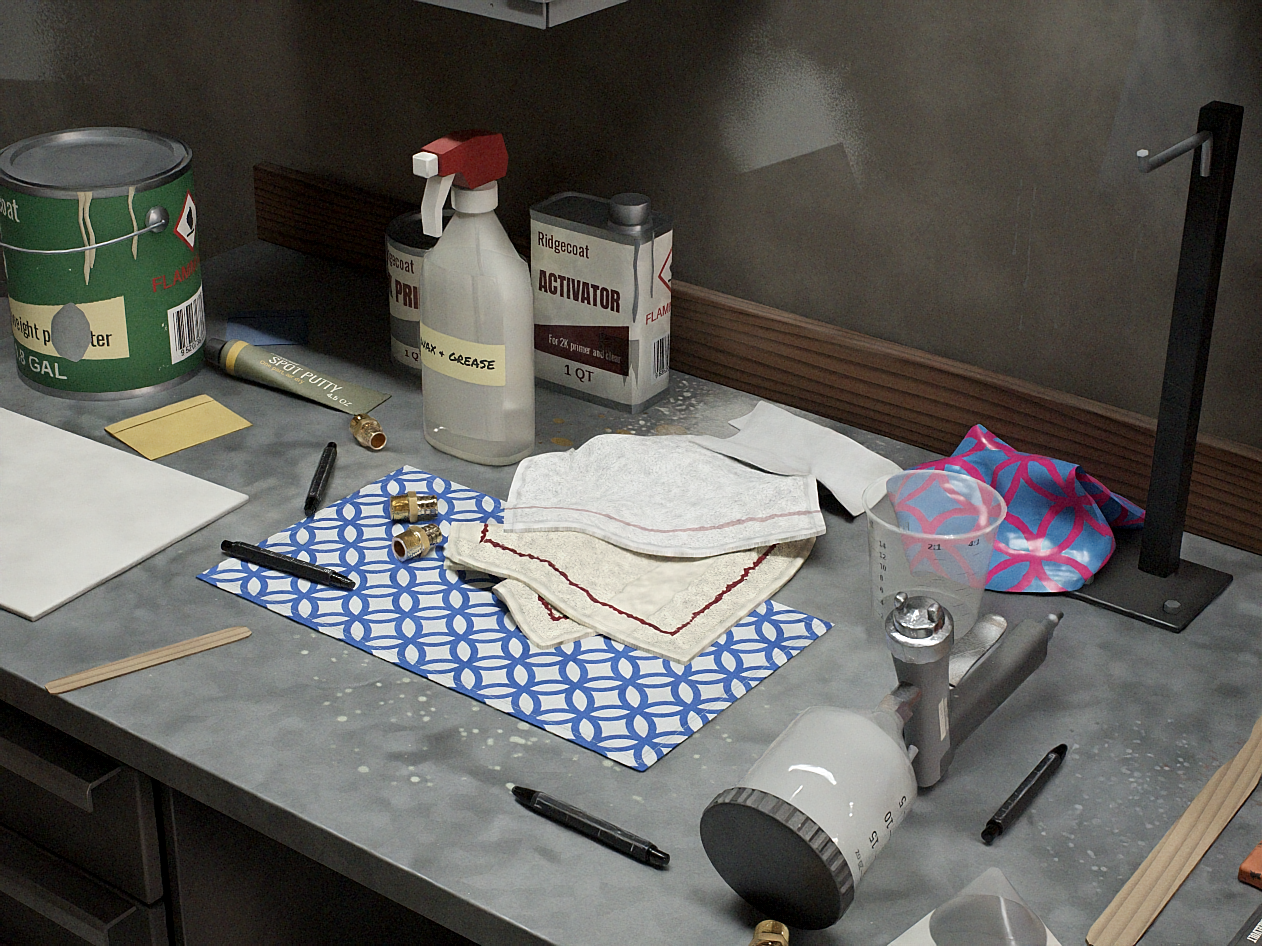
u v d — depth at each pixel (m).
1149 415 1.779
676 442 1.811
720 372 1.980
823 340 1.898
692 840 1.381
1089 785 1.441
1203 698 1.536
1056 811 1.415
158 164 1.922
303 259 2.243
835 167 1.875
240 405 1.934
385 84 2.156
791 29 1.852
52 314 1.907
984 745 1.480
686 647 1.574
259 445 1.864
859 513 1.767
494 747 1.469
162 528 1.719
